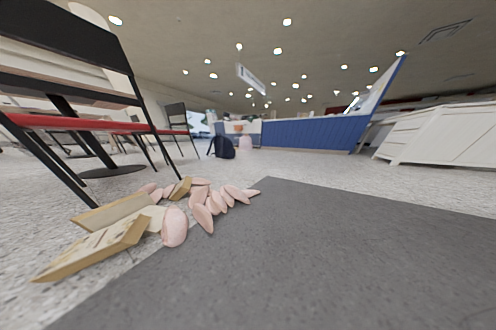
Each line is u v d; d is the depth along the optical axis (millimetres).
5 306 200
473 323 186
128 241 255
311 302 208
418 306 204
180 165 1180
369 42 2747
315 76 4299
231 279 241
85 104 889
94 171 902
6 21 263
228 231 363
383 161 1462
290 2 1944
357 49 2967
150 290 223
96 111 3987
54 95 661
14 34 272
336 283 236
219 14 2144
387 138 1434
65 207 477
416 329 180
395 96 6300
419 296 217
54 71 3209
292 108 9109
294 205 504
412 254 296
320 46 2879
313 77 4371
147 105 5024
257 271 256
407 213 457
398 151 1212
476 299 214
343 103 7668
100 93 406
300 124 2118
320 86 5138
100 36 363
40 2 284
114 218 358
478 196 595
